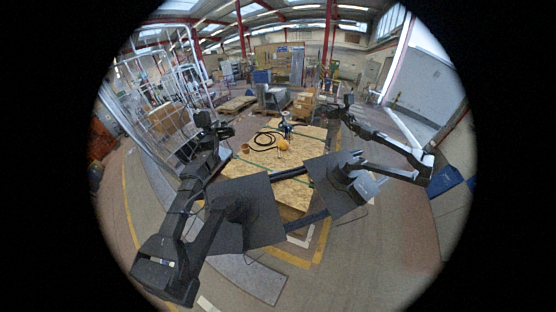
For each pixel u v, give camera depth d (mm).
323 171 590
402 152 231
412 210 880
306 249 824
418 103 2732
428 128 2711
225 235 332
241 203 398
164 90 5506
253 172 654
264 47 4213
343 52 6801
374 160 1528
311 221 420
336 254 761
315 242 862
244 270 691
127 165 1580
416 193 1024
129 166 1553
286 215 820
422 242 583
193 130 2265
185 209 142
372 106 3494
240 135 2057
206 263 688
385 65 3387
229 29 7273
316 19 5338
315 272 674
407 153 216
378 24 3157
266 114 2535
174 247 88
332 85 4159
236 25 6359
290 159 719
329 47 6979
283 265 734
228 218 355
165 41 4309
